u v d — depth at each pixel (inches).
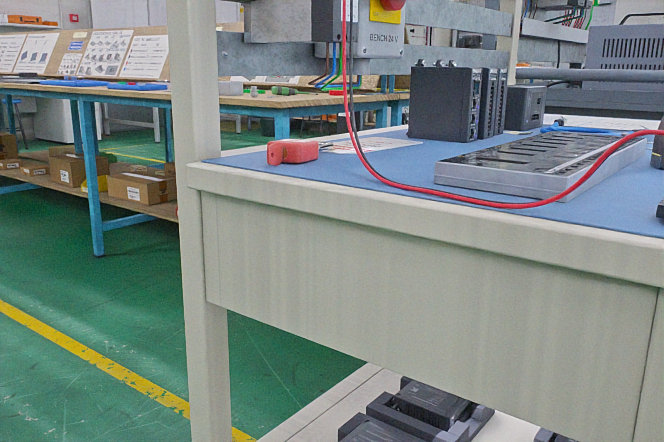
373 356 19.14
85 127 101.74
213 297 23.76
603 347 14.47
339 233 18.97
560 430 15.62
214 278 23.47
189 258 23.97
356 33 21.95
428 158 23.46
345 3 19.69
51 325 80.26
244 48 23.76
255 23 22.97
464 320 16.75
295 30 21.82
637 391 14.18
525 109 33.61
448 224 15.61
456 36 254.98
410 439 27.96
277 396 63.87
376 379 36.51
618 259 13.13
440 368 17.60
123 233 123.77
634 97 48.49
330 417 32.51
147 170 158.60
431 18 35.68
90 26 280.81
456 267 16.57
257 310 22.24
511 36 46.34
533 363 15.71
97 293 91.55
